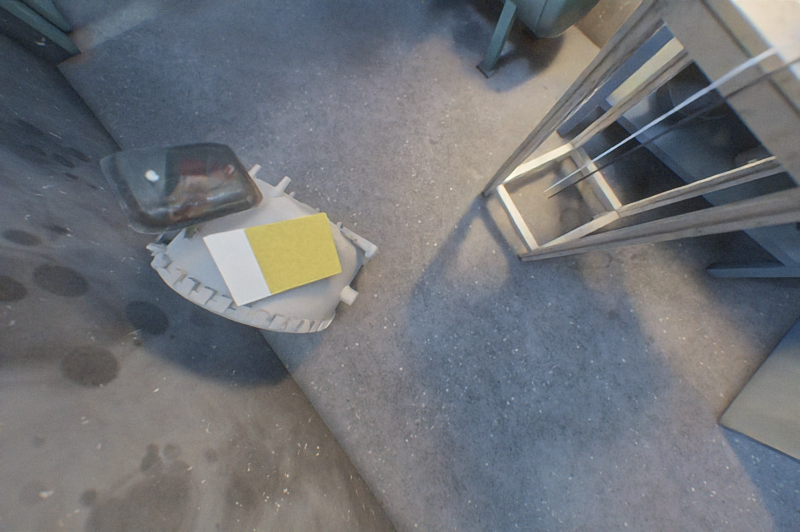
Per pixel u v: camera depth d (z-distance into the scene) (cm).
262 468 64.2
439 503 91.0
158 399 56.2
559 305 105.5
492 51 117.2
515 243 110.2
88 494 40.6
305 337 100.2
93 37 123.1
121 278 69.0
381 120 120.0
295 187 112.2
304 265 56.4
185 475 51.2
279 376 91.6
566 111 56.3
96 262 66.8
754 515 93.7
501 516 90.8
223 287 53.1
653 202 86.5
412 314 103.0
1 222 56.9
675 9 35.5
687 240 112.6
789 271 88.8
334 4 131.6
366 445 93.6
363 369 98.5
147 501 44.9
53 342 49.4
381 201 112.1
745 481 95.5
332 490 77.3
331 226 65.2
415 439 94.5
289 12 129.8
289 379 94.9
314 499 70.4
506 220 112.1
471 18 132.6
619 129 122.5
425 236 109.6
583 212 113.8
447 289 105.4
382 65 125.8
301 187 112.3
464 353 100.7
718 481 95.2
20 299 50.1
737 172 65.3
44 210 66.1
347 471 87.7
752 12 30.7
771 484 95.7
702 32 34.2
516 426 96.3
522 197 114.5
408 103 122.1
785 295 109.1
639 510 92.6
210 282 52.8
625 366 101.7
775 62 30.2
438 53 128.1
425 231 110.0
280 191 59.5
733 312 107.1
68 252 63.2
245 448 64.1
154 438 51.2
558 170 117.5
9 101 83.0
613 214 99.3
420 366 99.3
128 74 120.1
